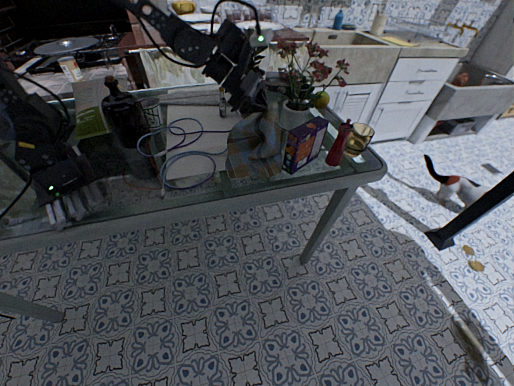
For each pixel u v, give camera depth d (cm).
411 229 138.7
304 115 70.2
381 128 188.0
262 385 84.2
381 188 164.2
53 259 117.6
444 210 150.4
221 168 60.8
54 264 115.7
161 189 53.3
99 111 67.6
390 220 143.4
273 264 121.0
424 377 85.5
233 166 60.1
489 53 205.4
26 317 96.5
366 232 136.6
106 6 132.9
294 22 157.1
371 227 139.3
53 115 42.5
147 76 94.4
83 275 112.4
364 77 142.5
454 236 124.3
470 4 176.6
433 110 181.9
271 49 99.5
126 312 101.2
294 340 95.7
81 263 117.0
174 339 94.6
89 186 51.4
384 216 145.7
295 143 52.1
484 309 104.1
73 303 102.5
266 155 57.4
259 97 50.9
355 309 105.1
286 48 54.3
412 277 116.4
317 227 96.7
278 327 99.4
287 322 100.9
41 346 89.1
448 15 180.1
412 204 153.7
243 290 110.8
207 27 106.5
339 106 156.7
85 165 55.0
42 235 44.4
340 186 59.8
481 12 184.7
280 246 128.8
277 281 114.5
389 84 152.9
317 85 138.4
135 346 91.8
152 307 103.5
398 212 148.3
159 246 126.4
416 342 94.8
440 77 159.8
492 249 128.7
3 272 110.6
